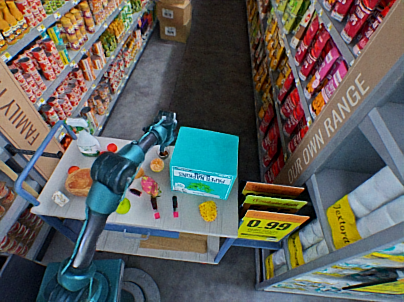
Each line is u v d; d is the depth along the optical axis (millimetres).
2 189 1261
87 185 1032
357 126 847
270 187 1132
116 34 2559
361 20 1108
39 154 1024
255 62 3195
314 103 1381
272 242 1357
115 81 2580
